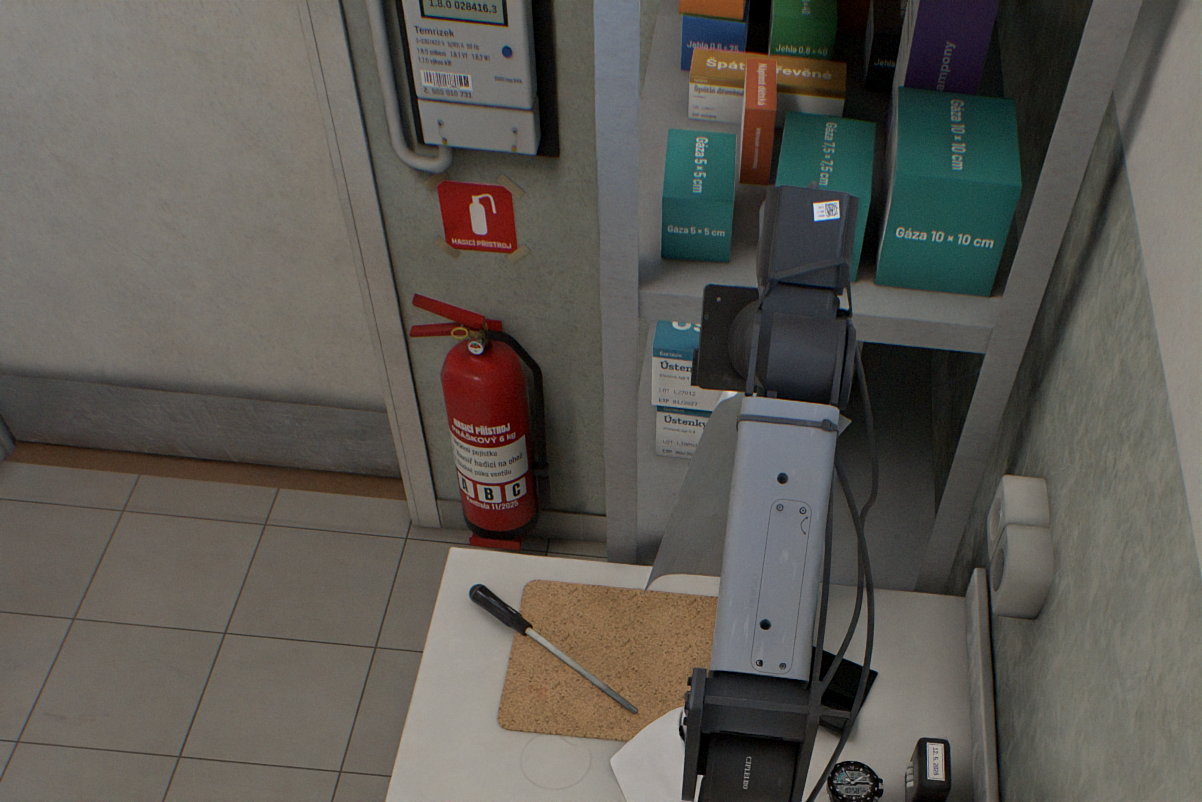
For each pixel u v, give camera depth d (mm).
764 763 758
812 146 1098
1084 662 969
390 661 2393
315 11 1697
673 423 1486
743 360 838
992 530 1171
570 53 1734
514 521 2344
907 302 1125
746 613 715
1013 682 1190
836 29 1264
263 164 2052
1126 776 848
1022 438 1249
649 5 1672
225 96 1956
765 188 1204
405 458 2419
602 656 1306
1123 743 860
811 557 719
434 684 1276
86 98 1974
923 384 1639
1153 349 876
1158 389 858
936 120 1086
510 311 2116
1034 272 1060
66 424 2558
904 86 1132
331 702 2333
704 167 1109
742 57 1245
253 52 1893
